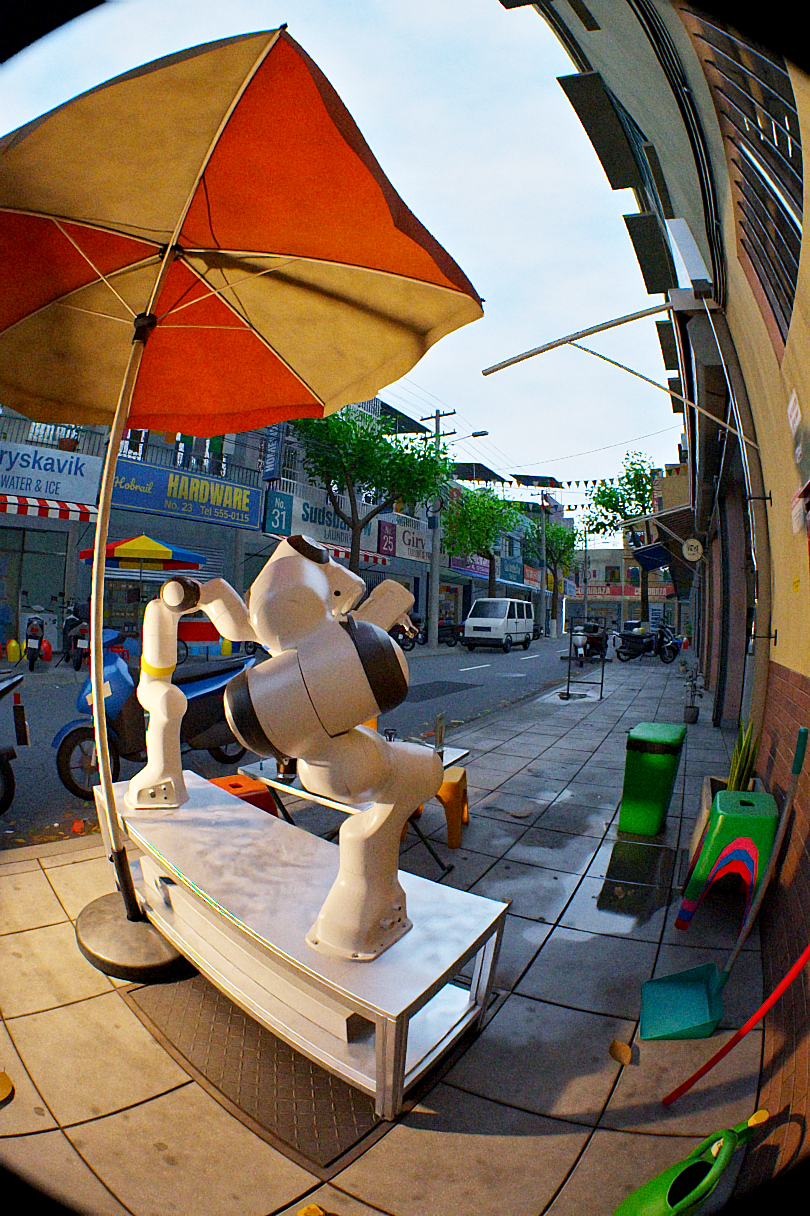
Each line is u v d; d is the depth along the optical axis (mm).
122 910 1083
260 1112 501
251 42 245
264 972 819
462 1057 729
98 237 827
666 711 4954
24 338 1099
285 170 661
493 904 842
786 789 1197
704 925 1100
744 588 3812
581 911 1370
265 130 524
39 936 866
